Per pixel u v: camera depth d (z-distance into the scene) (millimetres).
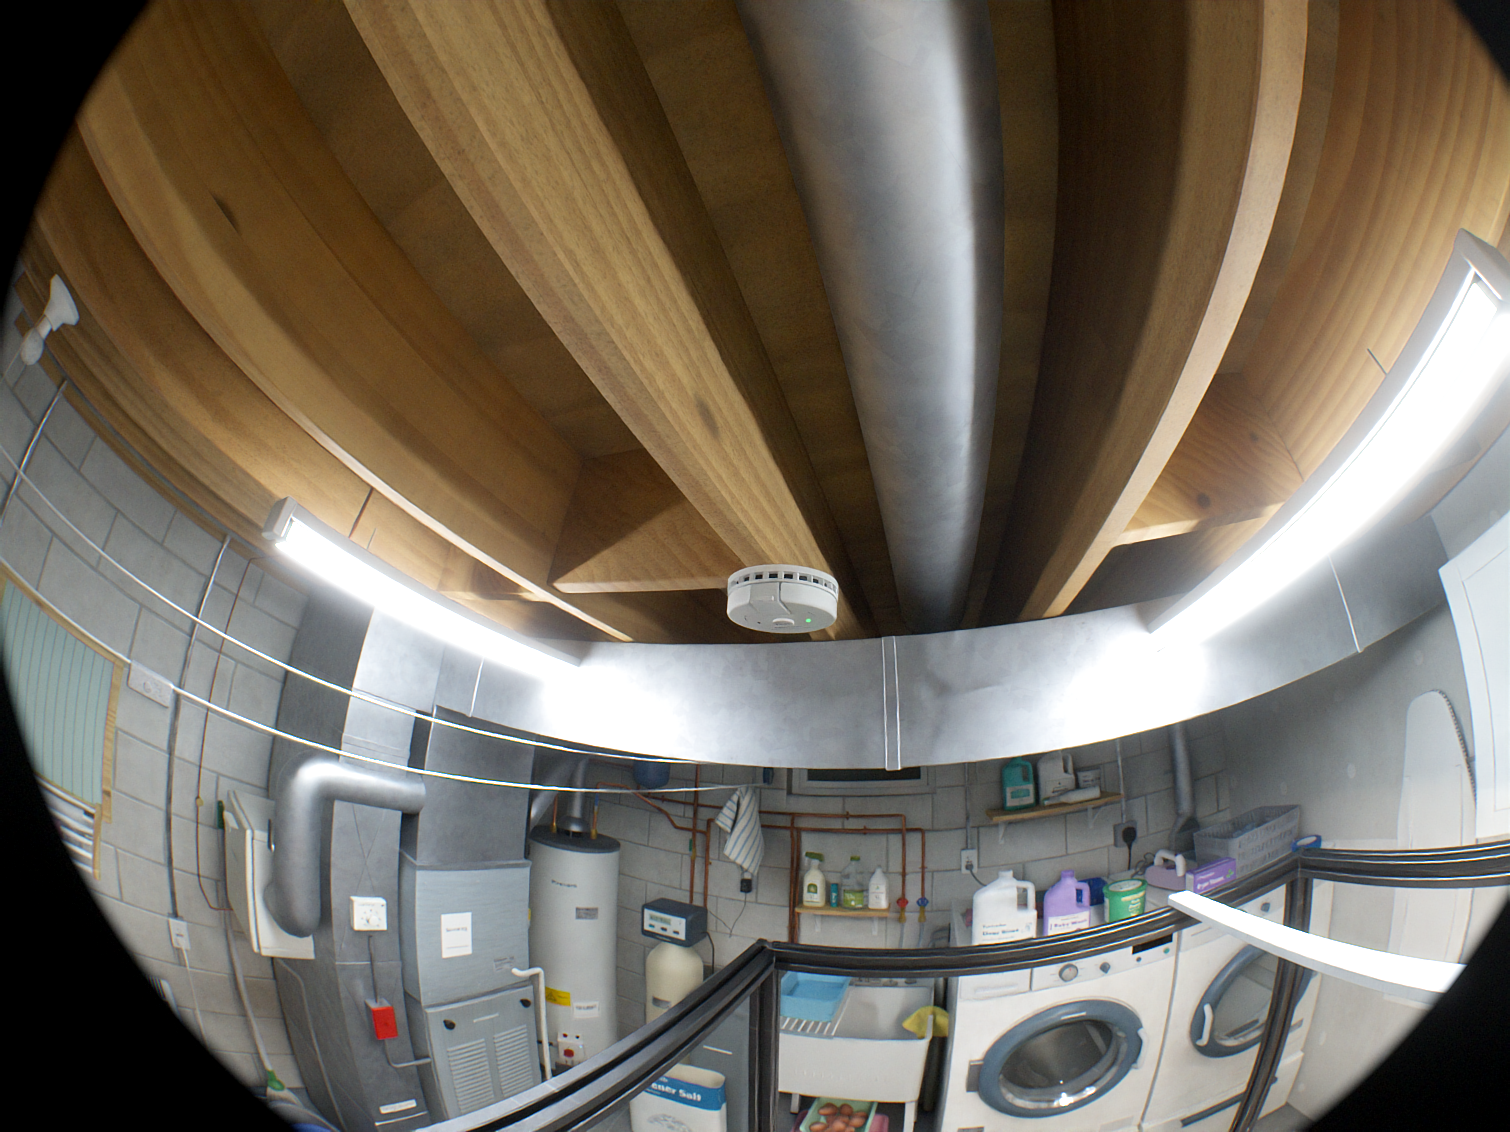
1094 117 244
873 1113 604
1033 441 668
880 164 216
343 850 472
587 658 876
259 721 651
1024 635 691
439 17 87
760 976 402
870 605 1405
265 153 165
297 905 268
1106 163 258
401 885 590
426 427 462
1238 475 448
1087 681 616
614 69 238
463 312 502
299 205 236
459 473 513
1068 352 461
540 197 183
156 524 407
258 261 205
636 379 282
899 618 1522
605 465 763
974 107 188
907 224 247
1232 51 84
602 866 1480
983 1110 395
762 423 531
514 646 719
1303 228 292
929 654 721
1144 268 261
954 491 496
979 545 1046
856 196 240
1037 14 219
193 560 540
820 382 631
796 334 561
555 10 160
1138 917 359
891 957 426
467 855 801
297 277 259
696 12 244
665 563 616
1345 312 267
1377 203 153
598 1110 95
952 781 1730
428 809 753
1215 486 454
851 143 210
